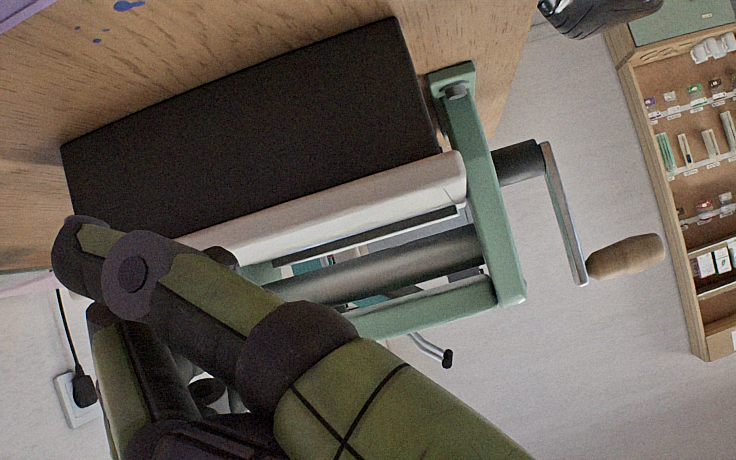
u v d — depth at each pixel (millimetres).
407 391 84
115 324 121
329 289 447
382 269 441
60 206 371
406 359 3523
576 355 3363
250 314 96
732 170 3170
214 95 238
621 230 3302
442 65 321
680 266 3125
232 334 95
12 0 124
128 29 169
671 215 3065
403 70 225
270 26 203
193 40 193
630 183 3286
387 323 427
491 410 3450
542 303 3388
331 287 447
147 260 105
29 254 518
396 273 439
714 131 3182
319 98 231
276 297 103
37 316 833
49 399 801
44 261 596
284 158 234
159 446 87
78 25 154
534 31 3335
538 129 3363
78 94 203
